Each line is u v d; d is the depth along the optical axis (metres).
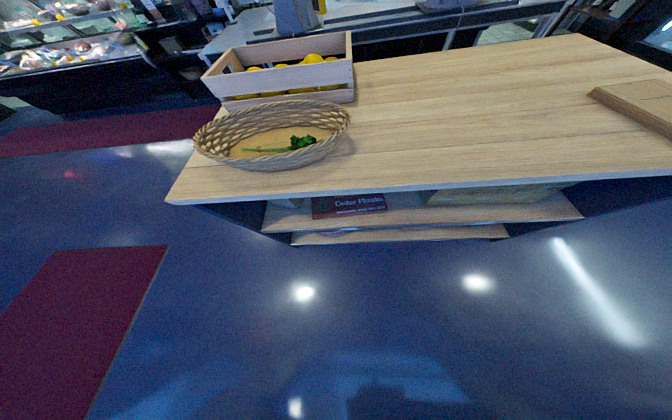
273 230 0.721
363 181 0.368
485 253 1.029
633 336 0.780
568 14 2.357
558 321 0.834
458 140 0.400
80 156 2.111
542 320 0.843
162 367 0.913
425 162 0.377
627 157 0.328
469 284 0.955
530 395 0.723
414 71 0.597
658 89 0.386
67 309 1.127
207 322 1.001
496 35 2.601
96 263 1.285
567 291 0.891
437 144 0.401
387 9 0.992
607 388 0.710
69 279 1.240
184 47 2.071
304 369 0.845
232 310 1.020
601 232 1.019
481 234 0.940
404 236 0.982
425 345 0.842
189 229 1.360
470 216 0.661
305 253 1.153
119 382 0.900
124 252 1.308
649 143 0.339
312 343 0.896
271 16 1.309
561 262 0.962
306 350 0.883
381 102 0.519
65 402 0.876
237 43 1.037
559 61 0.528
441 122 0.440
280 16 0.868
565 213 0.627
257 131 0.496
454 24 0.890
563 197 0.659
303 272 1.089
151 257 1.260
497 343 0.817
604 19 1.818
